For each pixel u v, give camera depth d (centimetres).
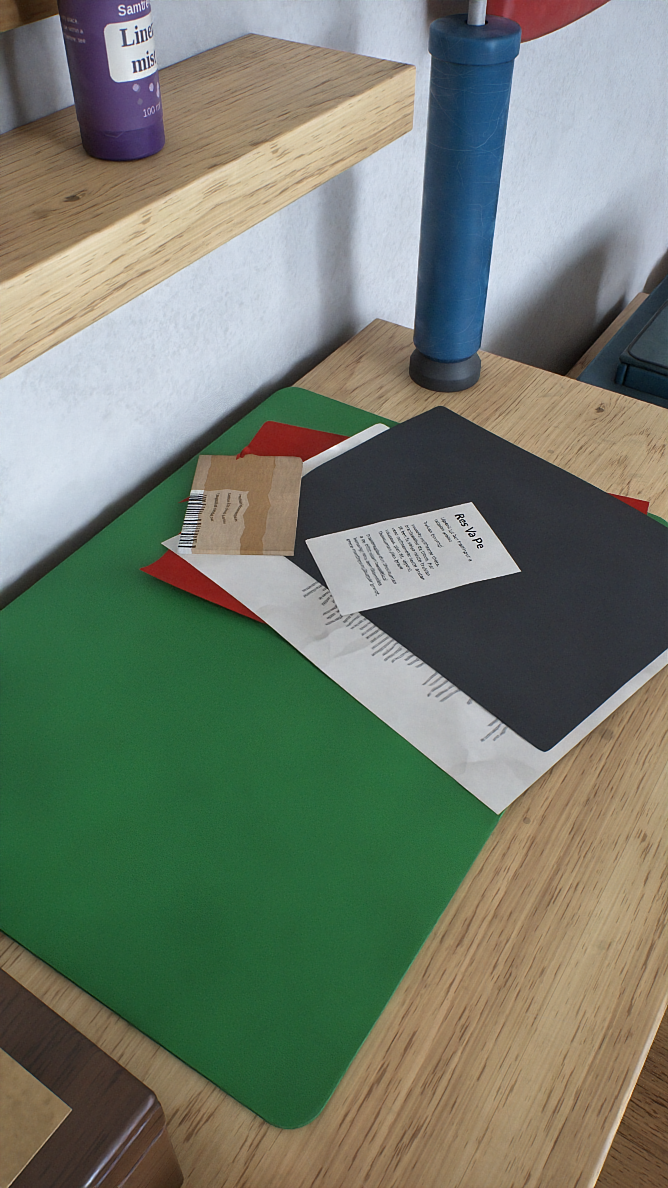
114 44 44.4
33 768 53.5
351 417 77.7
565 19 82.5
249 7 63.2
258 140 50.3
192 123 52.0
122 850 49.9
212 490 70.2
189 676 58.3
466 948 46.6
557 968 45.9
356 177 81.9
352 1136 40.7
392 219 89.9
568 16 82.7
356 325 91.8
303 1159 40.1
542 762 53.8
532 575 64.4
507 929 47.3
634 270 169.6
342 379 82.3
